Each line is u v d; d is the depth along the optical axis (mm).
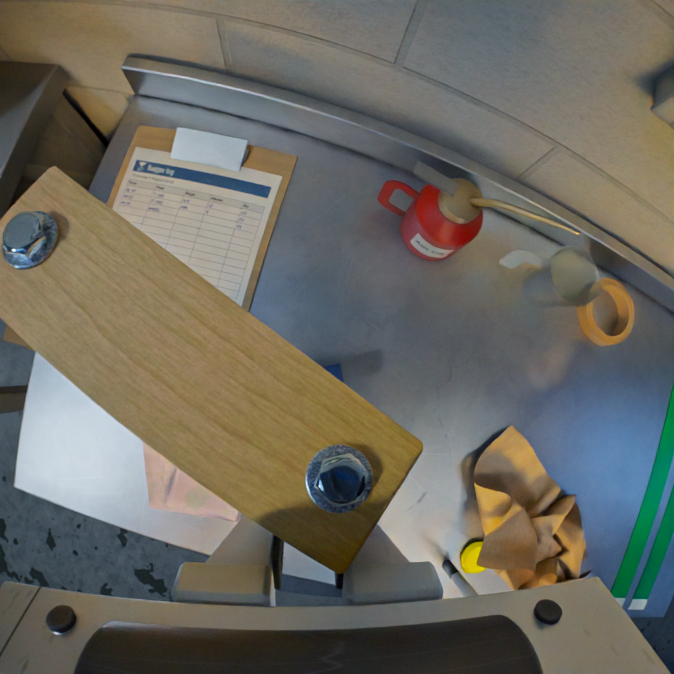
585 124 330
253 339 89
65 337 76
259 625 68
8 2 225
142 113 403
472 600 79
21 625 53
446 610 76
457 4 238
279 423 90
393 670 51
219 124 429
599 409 582
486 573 566
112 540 1227
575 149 374
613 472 601
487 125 389
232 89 375
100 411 434
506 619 63
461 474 541
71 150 556
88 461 435
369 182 478
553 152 394
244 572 86
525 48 264
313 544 89
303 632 59
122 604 65
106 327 79
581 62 256
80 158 570
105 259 80
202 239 439
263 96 384
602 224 500
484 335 529
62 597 62
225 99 397
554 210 471
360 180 475
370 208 482
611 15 198
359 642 56
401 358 509
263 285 465
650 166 346
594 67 255
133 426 79
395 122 432
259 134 442
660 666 61
